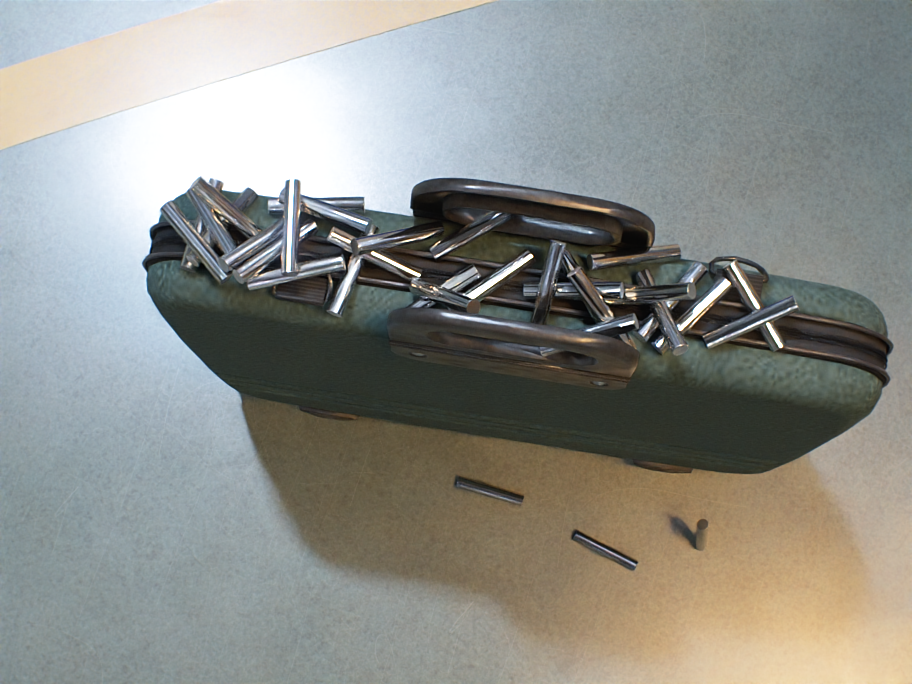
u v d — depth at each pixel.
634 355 0.673
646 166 1.083
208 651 1.002
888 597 1.010
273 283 0.705
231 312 0.731
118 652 1.002
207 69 1.101
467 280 0.706
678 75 1.099
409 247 0.721
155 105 1.095
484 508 1.025
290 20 1.110
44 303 1.060
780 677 0.997
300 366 0.852
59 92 1.097
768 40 1.106
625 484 1.029
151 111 1.094
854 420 0.742
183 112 1.093
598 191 1.078
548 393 0.805
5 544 1.019
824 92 1.097
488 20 1.110
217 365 0.901
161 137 1.089
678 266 0.723
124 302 1.060
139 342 1.053
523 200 0.670
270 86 1.098
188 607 1.009
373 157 1.085
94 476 1.031
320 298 0.710
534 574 1.015
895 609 1.008
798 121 1.091
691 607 1.009
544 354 0.695
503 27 1.109
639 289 0.695
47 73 1.101
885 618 1.006
